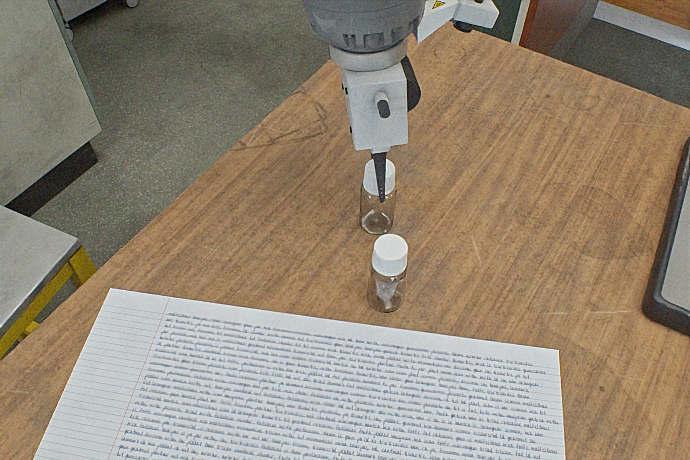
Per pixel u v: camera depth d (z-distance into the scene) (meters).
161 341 0.568
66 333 0.573
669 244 0.598
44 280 0.773
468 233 0.651
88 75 2.210
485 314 0.587
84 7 2.311
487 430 0.514
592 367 0.551
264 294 0.602
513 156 0.727
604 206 0.676
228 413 0.524
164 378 0.544
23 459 0.496
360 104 0.477
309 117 0.771
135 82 2.180
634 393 0.535
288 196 0.685
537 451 0.502
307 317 0.585
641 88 2.167
